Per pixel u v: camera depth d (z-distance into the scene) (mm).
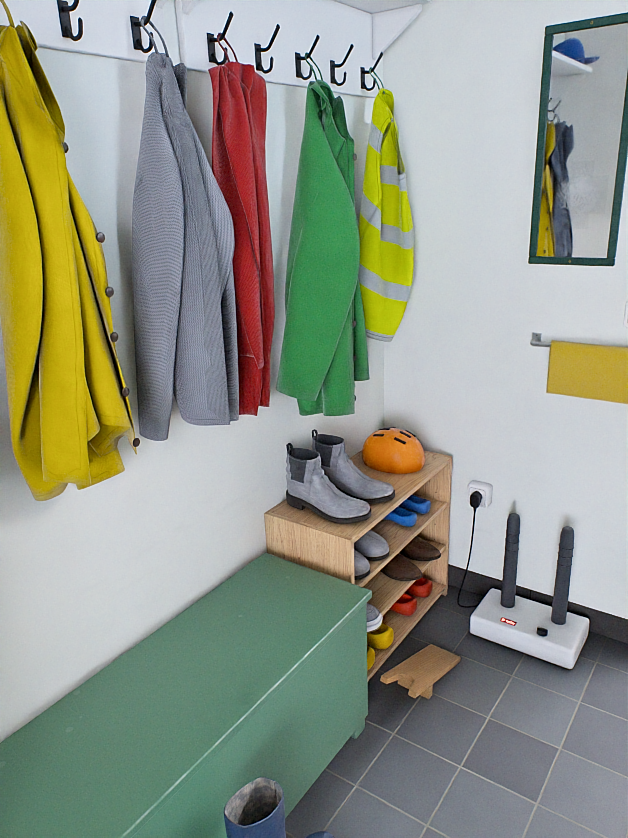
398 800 1625
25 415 1168
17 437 1141
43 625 1338
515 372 2078
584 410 1988
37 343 1068
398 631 2165
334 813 1598
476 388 2173
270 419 1853
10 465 1218
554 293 1934
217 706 1329
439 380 2243
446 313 2153
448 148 1985
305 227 1687
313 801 1631
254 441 1810
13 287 1046
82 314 1115
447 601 2384
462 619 2283
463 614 2309
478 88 1883
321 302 1729
